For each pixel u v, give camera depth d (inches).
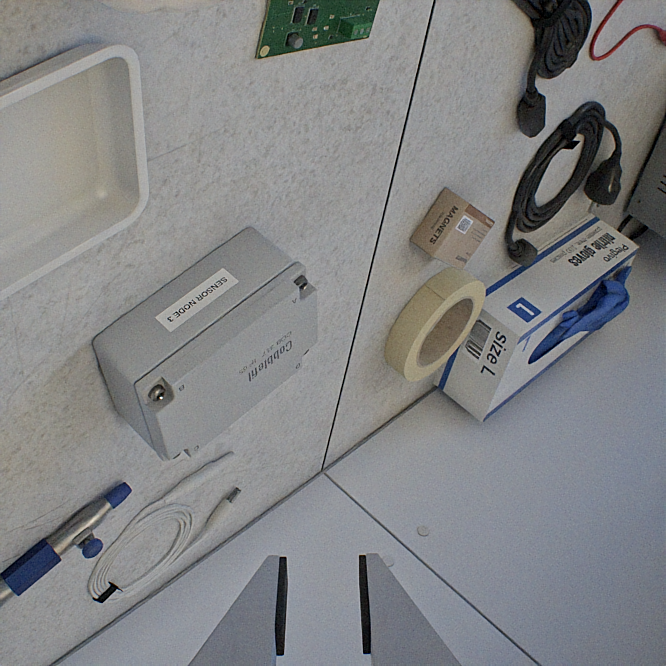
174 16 16.08
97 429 22.32
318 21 18.94
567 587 33.15
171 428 20.28
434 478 35.79
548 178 34.32
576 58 29.06
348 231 25.58
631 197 44.17
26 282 16.17
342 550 32.98
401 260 29.19
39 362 19.17
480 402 37.05
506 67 26.50
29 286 17.57
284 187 22.00
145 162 16.61
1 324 17.60
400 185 26.16
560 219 38.15
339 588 31.89
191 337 19.98
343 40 19.97
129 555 27.70
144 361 19.61
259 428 29.00
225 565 31.86
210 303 20.49
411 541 33.65
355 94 21.77
